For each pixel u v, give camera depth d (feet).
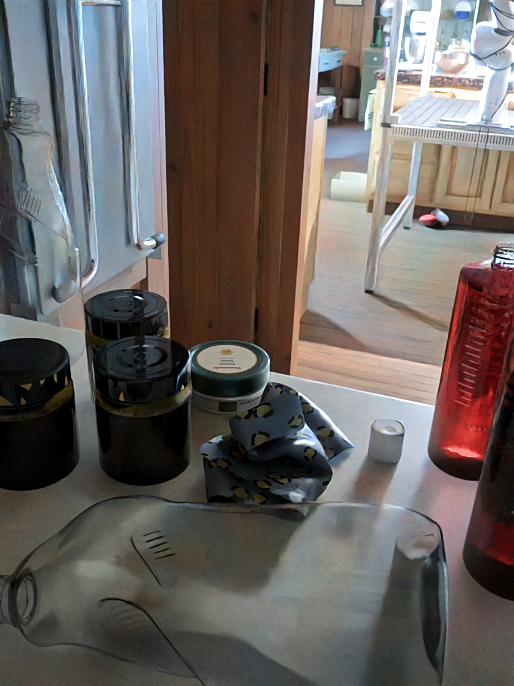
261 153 7.220
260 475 1.606
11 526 1.507
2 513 1.544
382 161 9.869
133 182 3.317
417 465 1.771
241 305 7.773
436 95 13.423
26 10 2.499
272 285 7.651
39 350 1.618
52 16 2.609
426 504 1.631
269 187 7.210
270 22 6.499
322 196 16.422
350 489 1.671
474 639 1.281
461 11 25.871
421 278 11.526
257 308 7.900
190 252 7.687
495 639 1.283
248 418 1.602
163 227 4.179
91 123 3.027
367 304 10.398
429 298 10.718
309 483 1.597
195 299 7.935
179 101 6.970
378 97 13.881
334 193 16.102
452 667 1.224
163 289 4.344
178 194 7.423
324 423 1.856
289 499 1.527
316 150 8.931
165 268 4.315
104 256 3.344
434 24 12.408
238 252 7.496
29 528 1.504
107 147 3.187
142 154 3.512
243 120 6.843
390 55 9.201
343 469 1.743
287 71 6.599
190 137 7.098
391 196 14.595
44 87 2.677
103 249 3.323
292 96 6.722
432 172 14.081
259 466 1.659
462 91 13.257
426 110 11.061
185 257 7.735
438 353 8.972
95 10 2.899
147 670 1.194
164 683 1.172
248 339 7.941
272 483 1.576
